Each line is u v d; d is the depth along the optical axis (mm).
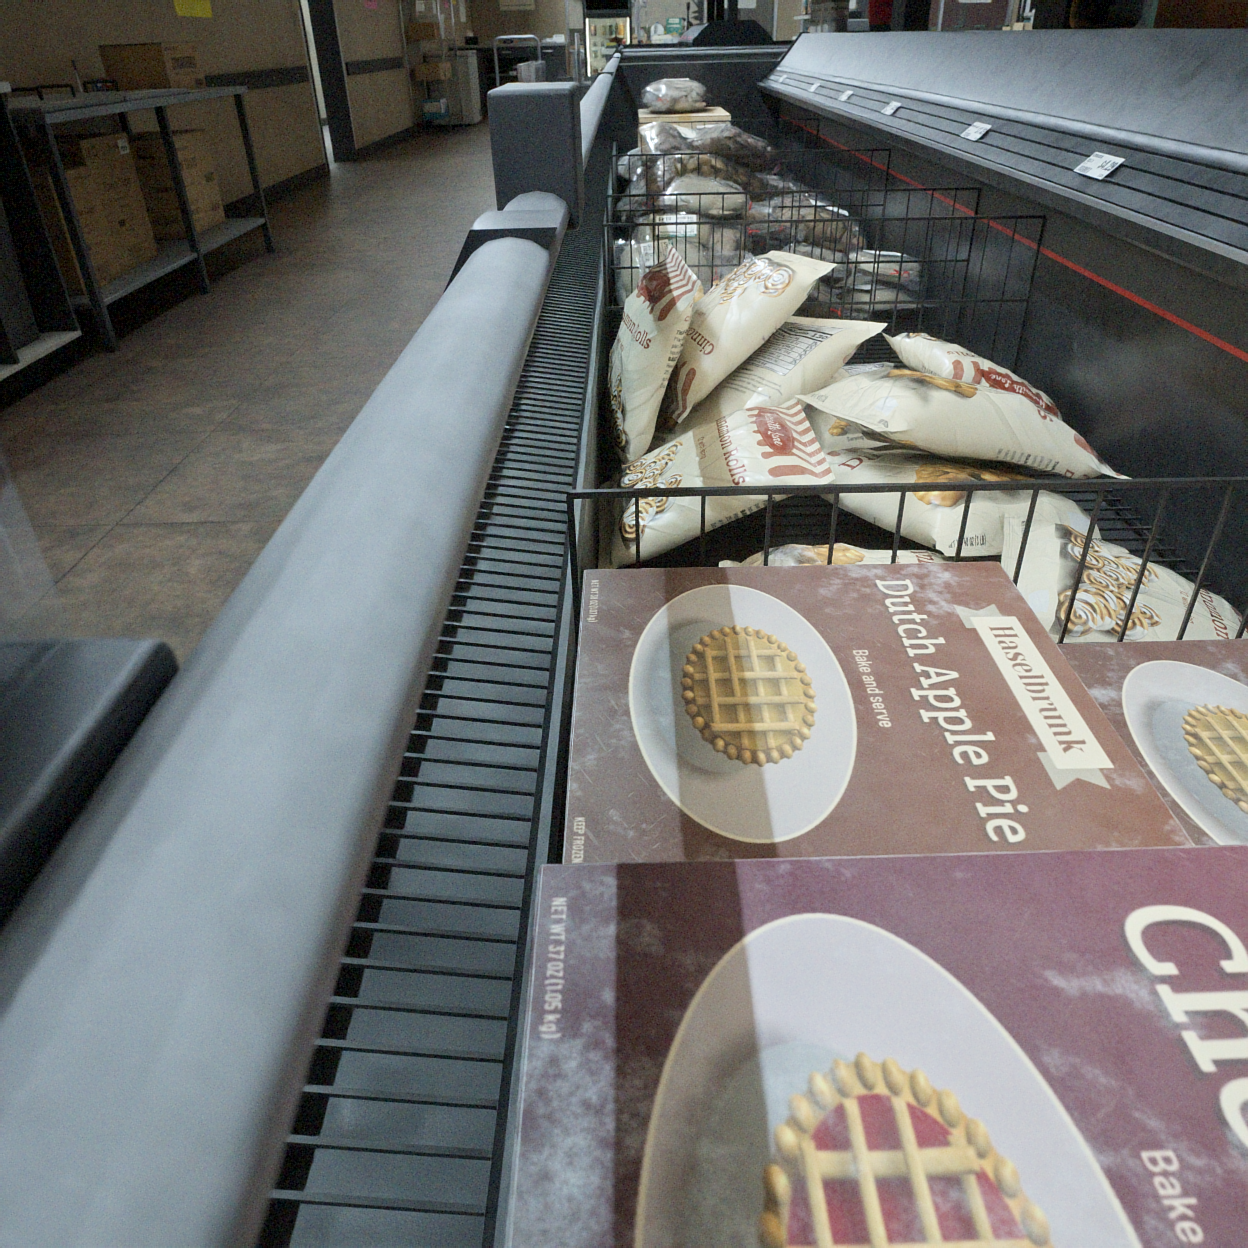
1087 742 405
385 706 116
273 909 87
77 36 4336
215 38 5821
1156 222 870
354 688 115
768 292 1125
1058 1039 226
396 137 10378
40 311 3232
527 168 457
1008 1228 190
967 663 457
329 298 4074
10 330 3036
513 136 449
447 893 526
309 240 5307
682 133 2636
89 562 2031
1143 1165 200
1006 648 468
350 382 3056
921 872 273
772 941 253
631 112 3612
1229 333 911
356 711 113
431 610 140
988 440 924
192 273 4626
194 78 4470
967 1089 216
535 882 459
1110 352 1151
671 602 513
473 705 674
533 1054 227
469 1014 396
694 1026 232
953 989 239
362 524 148
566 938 256
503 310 268
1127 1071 218
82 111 3213
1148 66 1106
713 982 243
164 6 5170
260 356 3342
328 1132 411
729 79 3550
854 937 254
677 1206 196
